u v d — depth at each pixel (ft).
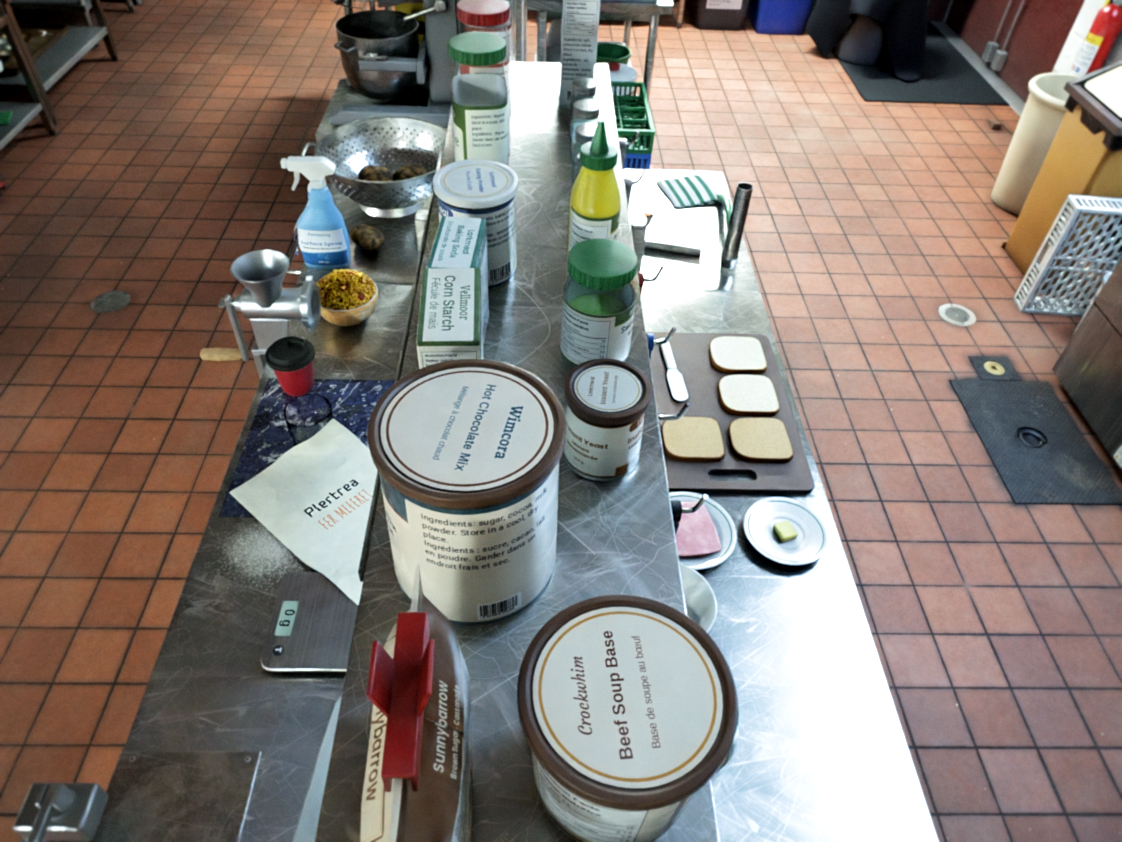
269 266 5.231
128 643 7.164
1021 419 9.615
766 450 4.955
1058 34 15.159
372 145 7.191
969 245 12.354
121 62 16.132
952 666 7.282
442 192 2.780
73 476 8.501
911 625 7.570
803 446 5.106
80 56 14.829
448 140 3.908
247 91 15.374
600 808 1.454
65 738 6.549
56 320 10.321
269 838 3.374
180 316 10.466
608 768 1.423
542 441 1.781
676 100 15.757
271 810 3.452
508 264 3.011
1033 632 7.562
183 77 15.726
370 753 1.469
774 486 4.805
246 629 4.058
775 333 10.643
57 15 17.818
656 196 7.271
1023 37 16.245
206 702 3.782
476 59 2.986
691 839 1.693
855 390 9.895
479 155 3.204
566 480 2.389
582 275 2.457
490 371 1.941
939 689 7.119
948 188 13.613
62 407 9.218
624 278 2.460
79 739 6.547
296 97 15.260
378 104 11.424
